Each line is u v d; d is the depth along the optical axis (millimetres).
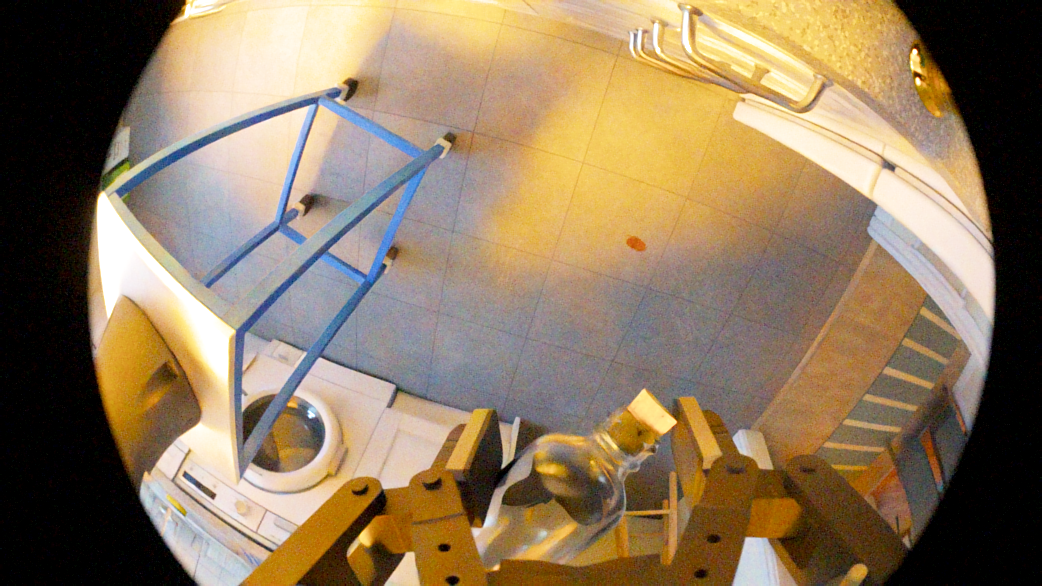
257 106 1075
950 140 162
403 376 1581
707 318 1319
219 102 1061
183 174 1211
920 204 317
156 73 953
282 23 930
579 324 1376
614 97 1014
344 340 1523
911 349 1296
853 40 155
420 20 941
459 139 1108
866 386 1416
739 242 1176
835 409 1491
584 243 1231
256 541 873
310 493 1084
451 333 1446
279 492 1043
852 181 464
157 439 338
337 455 1211
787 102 276
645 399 123
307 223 1281
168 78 981
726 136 1027
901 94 162
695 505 72
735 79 275
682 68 399
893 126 199
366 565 86
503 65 997
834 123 515
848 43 158
